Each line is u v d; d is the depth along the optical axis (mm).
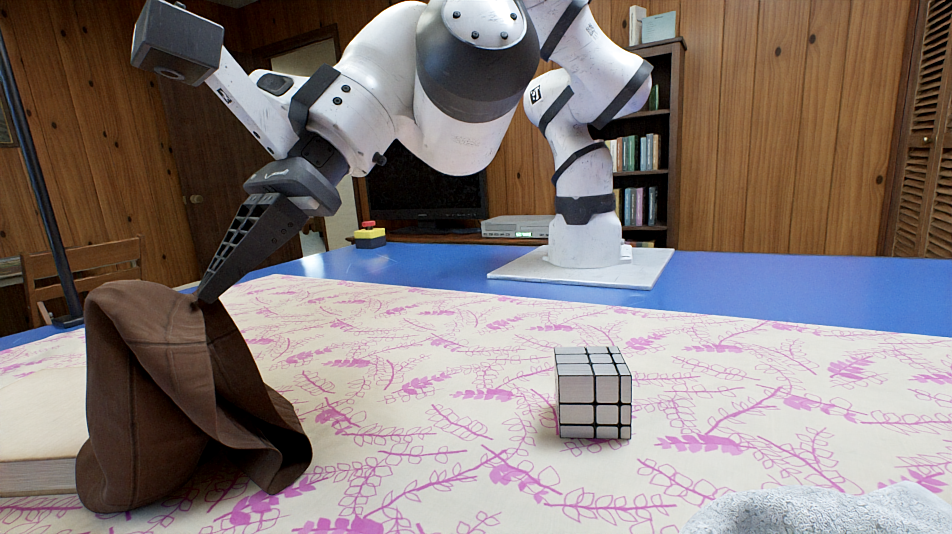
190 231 3283
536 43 350
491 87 336
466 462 347
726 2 2090
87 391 310
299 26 3425
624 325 595
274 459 340
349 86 390
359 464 355
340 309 767
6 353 681
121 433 301
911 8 1755
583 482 316
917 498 263
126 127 3074
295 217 366
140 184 3165
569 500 300
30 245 2678
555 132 863
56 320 800
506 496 306
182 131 3172
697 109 2249
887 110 1903
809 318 571
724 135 2217
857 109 1950
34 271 1736
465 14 325
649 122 2338
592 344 544
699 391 421
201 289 353
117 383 299
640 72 753
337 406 447
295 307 800
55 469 345
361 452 370
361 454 368
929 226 1563
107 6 2947
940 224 1496
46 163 2722
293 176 341
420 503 309
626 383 347
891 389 399
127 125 3079
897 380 412
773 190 2170
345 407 443
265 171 399
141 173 3167
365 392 470
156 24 295
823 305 611
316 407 448
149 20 292
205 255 3356
